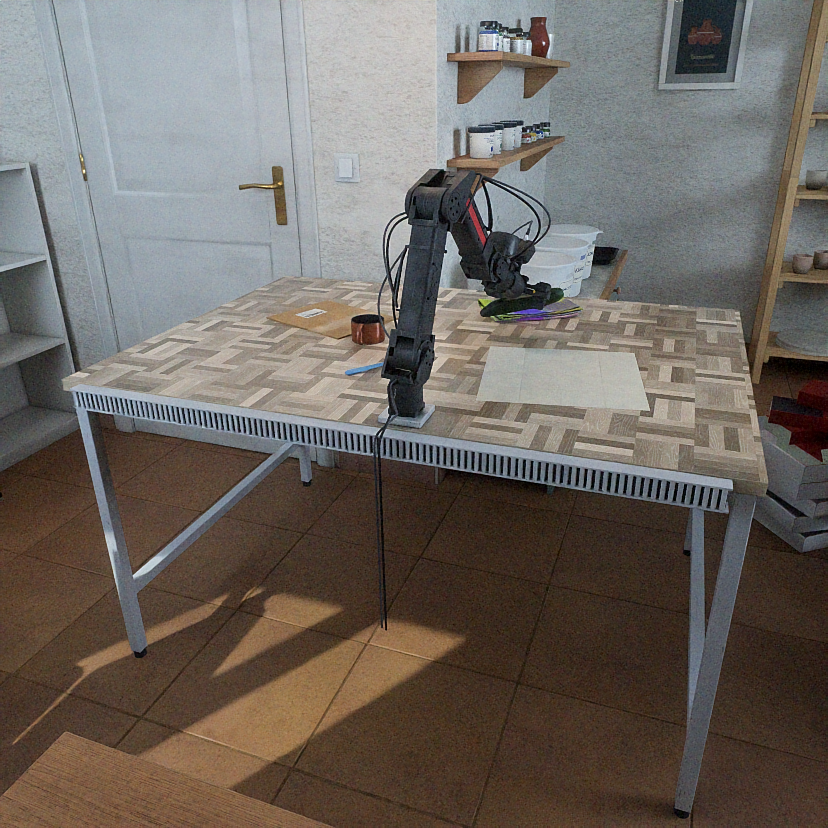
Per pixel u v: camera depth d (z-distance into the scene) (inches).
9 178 106.04
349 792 58.08
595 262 121.00
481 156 88.90
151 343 68.22
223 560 87.16
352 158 88.17
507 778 59.01
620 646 72.66
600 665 70.32
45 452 114.37
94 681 69.52
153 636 75.15
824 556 85.88
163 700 67.20
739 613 76.88
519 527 92.61
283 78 87.76
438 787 58.35
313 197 91.87
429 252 48.52
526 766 60.02
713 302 146.41
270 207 95.27
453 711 65.44
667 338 67.00
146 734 63.67
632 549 87.80
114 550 66.91
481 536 90.90
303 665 70.99
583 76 138.75
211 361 63.37
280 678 69.47
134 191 102.35
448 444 48.07
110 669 70.94
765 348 132.52
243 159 94.07
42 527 94.49
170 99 94.42
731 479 43.23
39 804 29.73
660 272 147.78
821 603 78.14
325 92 86.51
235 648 73.32
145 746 62.50
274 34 86.04
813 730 62.84
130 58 94.16
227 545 90.03
